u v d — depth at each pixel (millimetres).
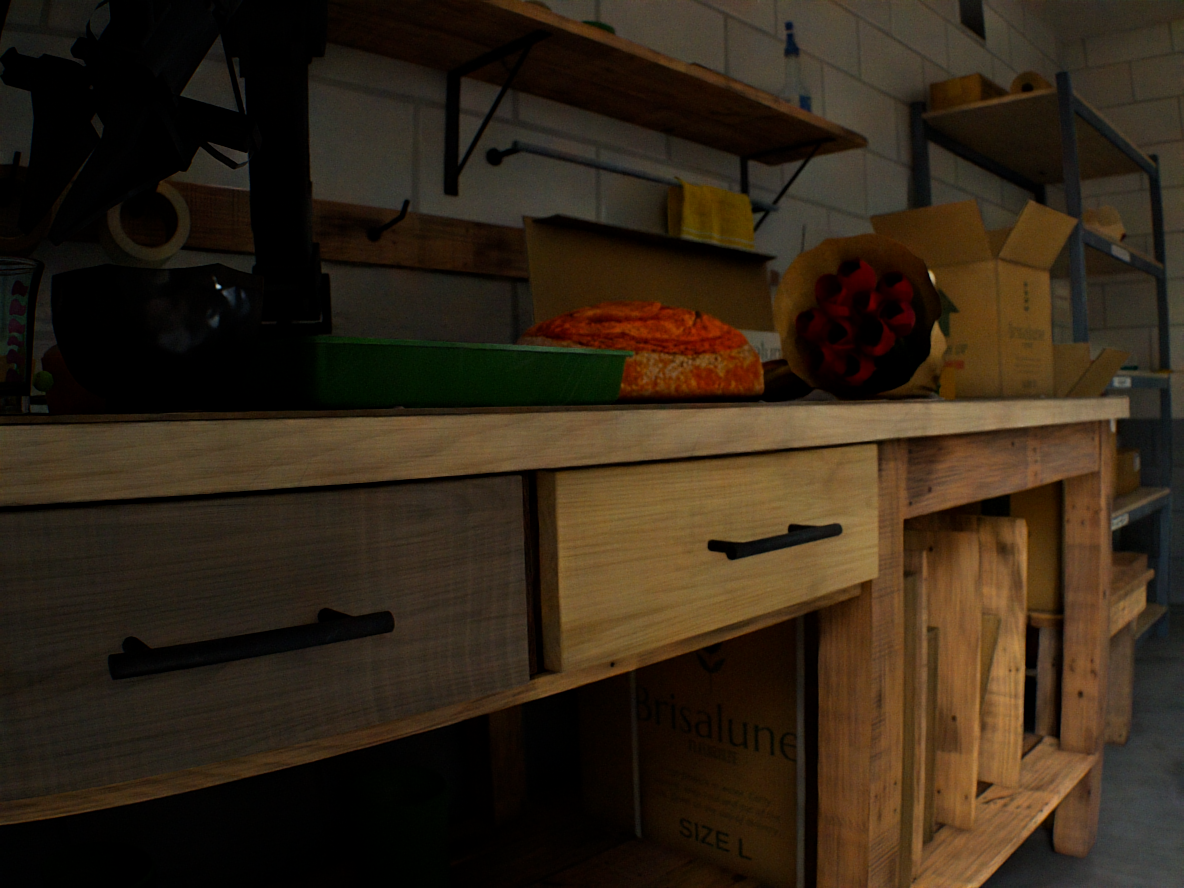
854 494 893
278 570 456
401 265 1352
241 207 1154
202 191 1110
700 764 1267
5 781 333
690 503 707
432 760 1390
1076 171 2329
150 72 398
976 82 2580
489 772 1382
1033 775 1513
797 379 1090
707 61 1948
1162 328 3125
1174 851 1553
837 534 792
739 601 752
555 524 607
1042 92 2375
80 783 364
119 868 895
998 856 1228
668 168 1847
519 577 580
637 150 1778
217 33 447
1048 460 1367
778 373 1090
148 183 428
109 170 395
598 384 734
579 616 618
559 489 607
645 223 1792
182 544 416
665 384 894
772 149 1968
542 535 616
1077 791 1591
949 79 2638
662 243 1437
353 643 488
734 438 718
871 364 916
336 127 1285
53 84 380
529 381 674
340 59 1285
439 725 552
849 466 886
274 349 551
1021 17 3494
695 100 1631
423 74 1400
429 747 1387
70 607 370
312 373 533
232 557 436
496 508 567
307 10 703
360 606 492
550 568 611
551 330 874
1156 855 1549
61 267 985
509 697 595
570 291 1275
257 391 573
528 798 1492
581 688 1426
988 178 3118
